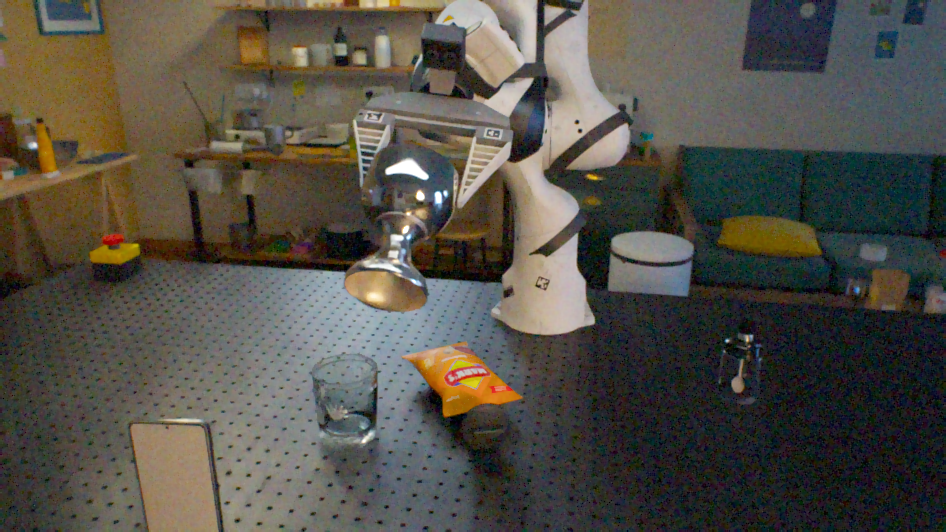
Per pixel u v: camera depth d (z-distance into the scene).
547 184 1.163
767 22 3.429
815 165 3.437
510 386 1.025
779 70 3.488
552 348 1.146
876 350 1.150
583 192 3.388
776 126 3.581
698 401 0.989
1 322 1.225
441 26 0.688
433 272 3.412
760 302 1.345
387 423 0.927
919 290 2.955
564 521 0.748
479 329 1.215
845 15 3.367
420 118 0.728
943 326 1.245
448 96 0.753
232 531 0.729
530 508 0.767
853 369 1.085
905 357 1.126
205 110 4.042
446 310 1.294
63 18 3.620
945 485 0.812
